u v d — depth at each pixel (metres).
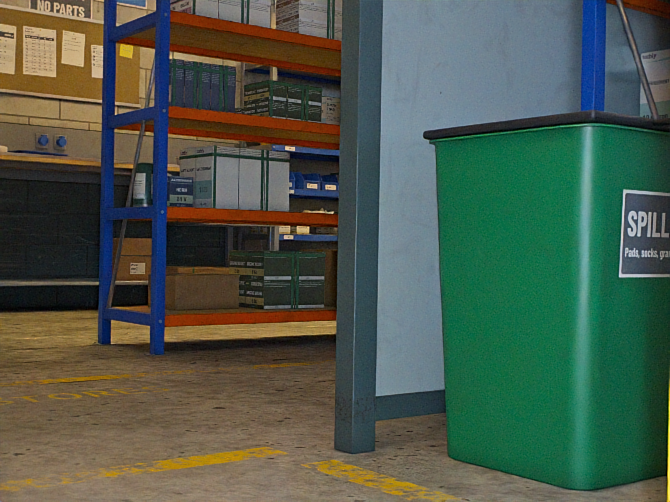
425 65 2.050
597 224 1.649
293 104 4.045
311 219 4.014
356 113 1.942
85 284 5.841
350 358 1.946
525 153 1.738
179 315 3.654
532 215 1.729
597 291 1.656
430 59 2.058
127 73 6.579
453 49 2.098
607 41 2.411
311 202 7.512
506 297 1.783
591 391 1.664
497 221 1.795
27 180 6.195
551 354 1.703
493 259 1.806
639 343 1.730
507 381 1.786
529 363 1.743
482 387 1.837
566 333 1.675
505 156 1.776
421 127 2.045
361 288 1.948
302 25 4.062
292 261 4.099
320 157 7.527
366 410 1.960
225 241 7.028
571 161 1.657
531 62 2.246
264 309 4.027
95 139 6.444
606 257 1.663
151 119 3.687
